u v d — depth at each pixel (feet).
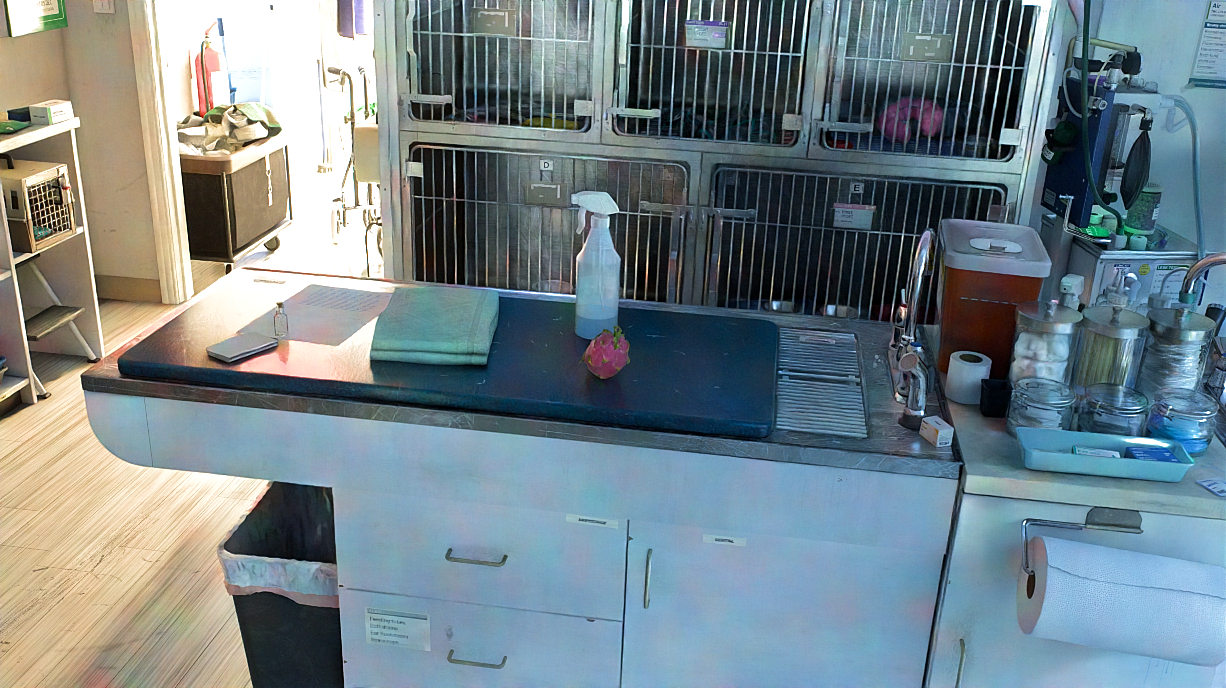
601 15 11.250
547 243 14.647
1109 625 5.617
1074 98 11.205
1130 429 6.166
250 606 7.506
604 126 11.643
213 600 9.664
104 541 10.431
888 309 13.794
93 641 9.095
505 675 7.020
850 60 13.292
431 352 6.715
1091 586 5.620
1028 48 10.747
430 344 6.684
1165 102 10.894
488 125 11.761
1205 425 6.144
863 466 6.109
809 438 6.241
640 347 7.106
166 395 6.572
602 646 6.838
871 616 6.497
